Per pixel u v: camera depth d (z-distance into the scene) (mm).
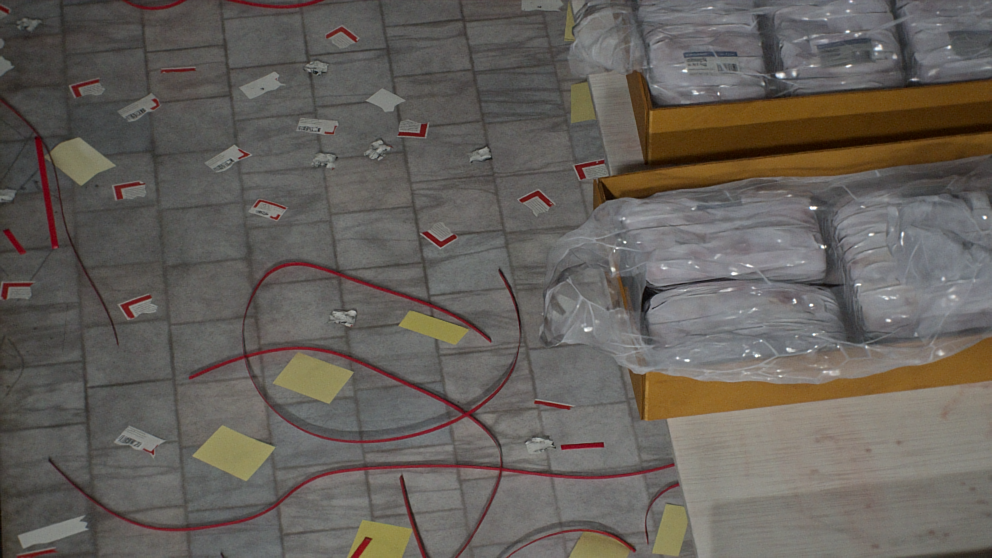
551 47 4929
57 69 4931
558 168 4747
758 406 3440
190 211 4710
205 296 4591
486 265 4615
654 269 3435
